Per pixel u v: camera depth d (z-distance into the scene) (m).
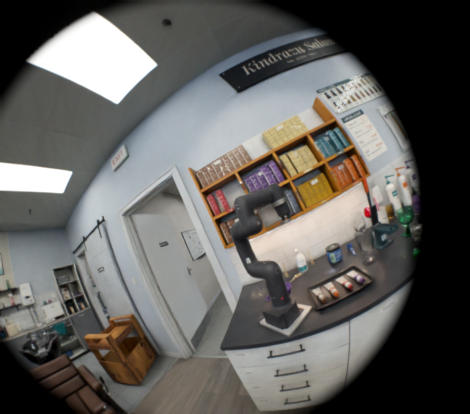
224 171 0.979
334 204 0.723
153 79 1.022
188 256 2.877
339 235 0.709
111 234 1.795
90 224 2.106
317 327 0.317
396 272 0.197
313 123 0.734
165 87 1.168
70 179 1.735
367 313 0.226
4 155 0.672
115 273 1.715
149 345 1.505
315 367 0.292
